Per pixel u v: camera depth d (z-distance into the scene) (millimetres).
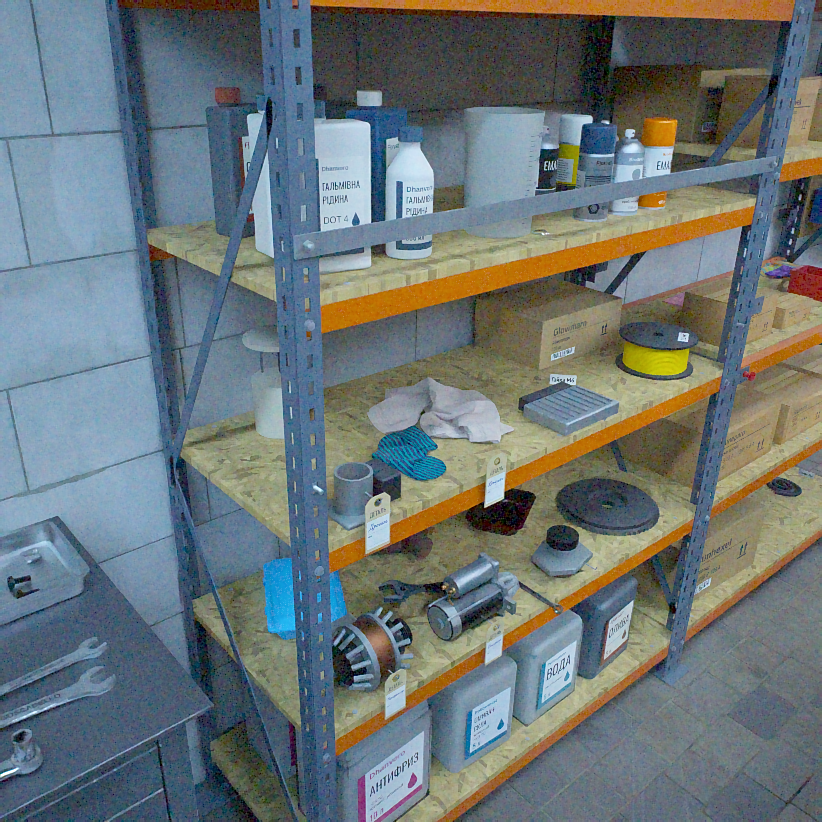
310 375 1114
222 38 1405
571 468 2297
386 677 1500
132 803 1096
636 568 2444
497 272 1294
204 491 1704
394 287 1164
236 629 1667
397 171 1194
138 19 1306
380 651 1470
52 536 1399
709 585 2458
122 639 1199
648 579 2416
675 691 2290
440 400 1625
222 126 1276
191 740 1922
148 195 1389
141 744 1029
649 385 1830
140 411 1544
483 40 1782
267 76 962
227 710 1967
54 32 1235
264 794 1801
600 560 1901
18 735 981
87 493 1530
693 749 2106
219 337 1603
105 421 1504
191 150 1437
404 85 1685
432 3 1041
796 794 1988
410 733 1664
